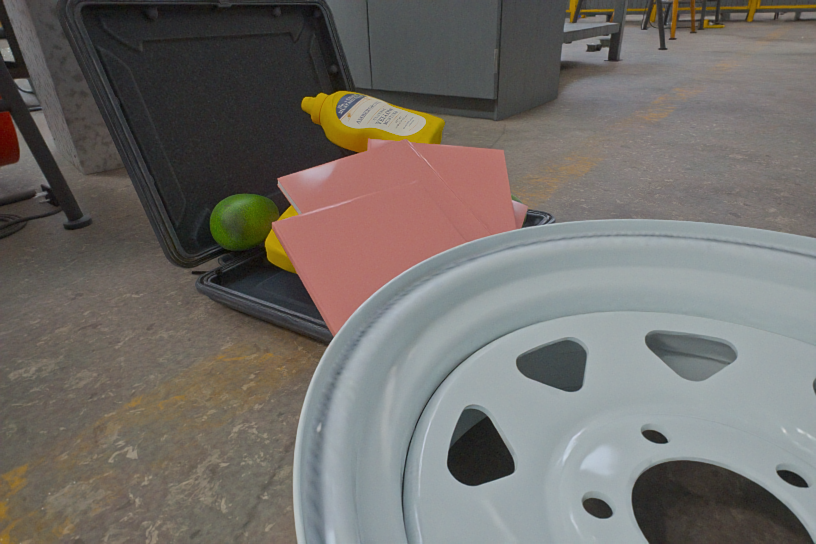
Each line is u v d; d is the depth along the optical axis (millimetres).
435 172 594
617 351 347
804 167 1010
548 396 318
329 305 451
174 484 386
